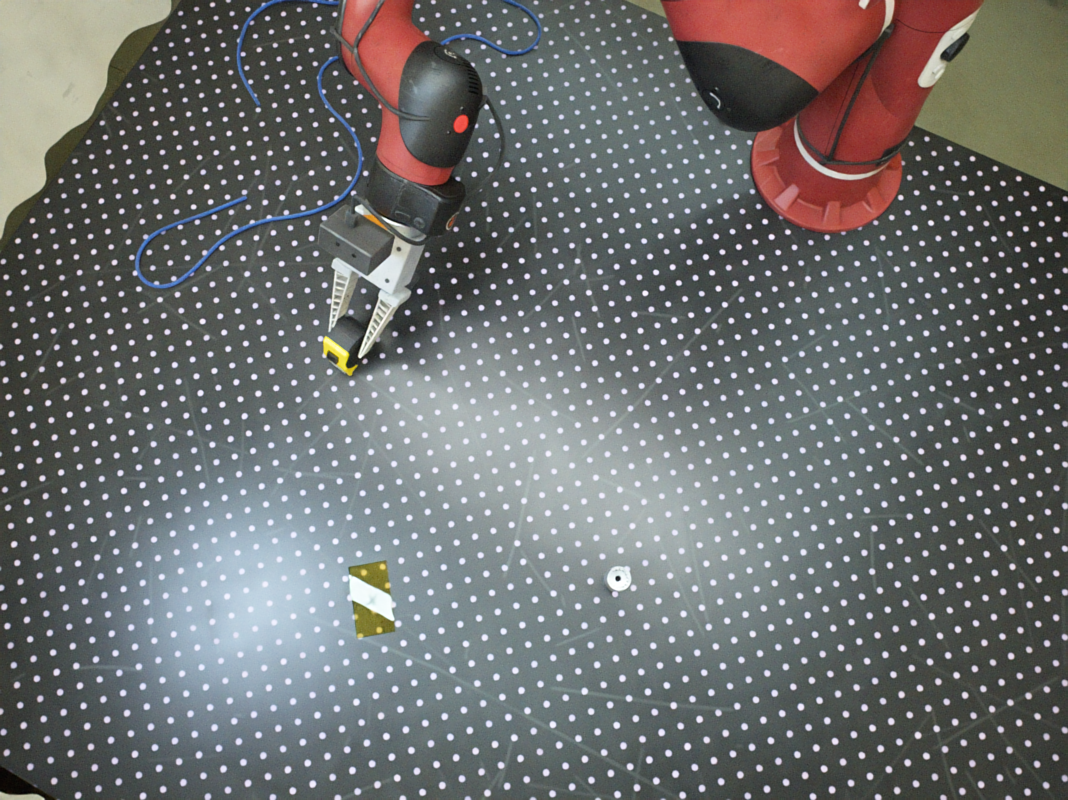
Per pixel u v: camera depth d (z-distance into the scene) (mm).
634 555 1033
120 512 1048
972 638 1009
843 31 797
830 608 1018
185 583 1026
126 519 1045
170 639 1011
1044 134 1962
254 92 1191
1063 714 988
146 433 1072
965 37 847
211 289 1119
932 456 1062
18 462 1063
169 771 975
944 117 1973
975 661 1002
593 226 1140
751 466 1060
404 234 925
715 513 1046
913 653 1005
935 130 1965
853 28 801
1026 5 2047
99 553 1035
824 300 1113
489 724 987
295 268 1126
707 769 974
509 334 1103
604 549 1035
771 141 1159
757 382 1086
